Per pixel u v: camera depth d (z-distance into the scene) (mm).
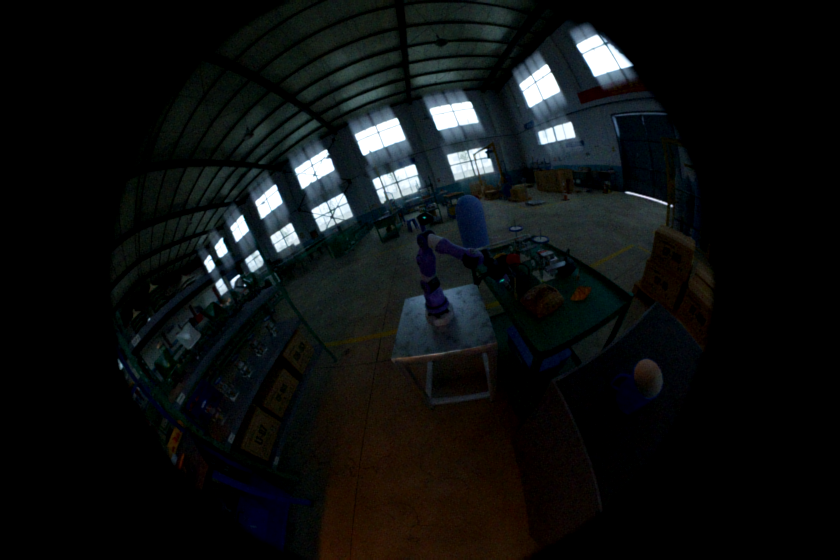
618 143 2374
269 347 1151
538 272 768
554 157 7033
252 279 1128
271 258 13428
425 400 969
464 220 2450
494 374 745
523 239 859
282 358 1204
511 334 1023
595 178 4785
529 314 588
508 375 932
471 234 2514
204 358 481
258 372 879
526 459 383
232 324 792
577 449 124
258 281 1146
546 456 234
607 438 88
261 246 13731
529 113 6694
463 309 872
